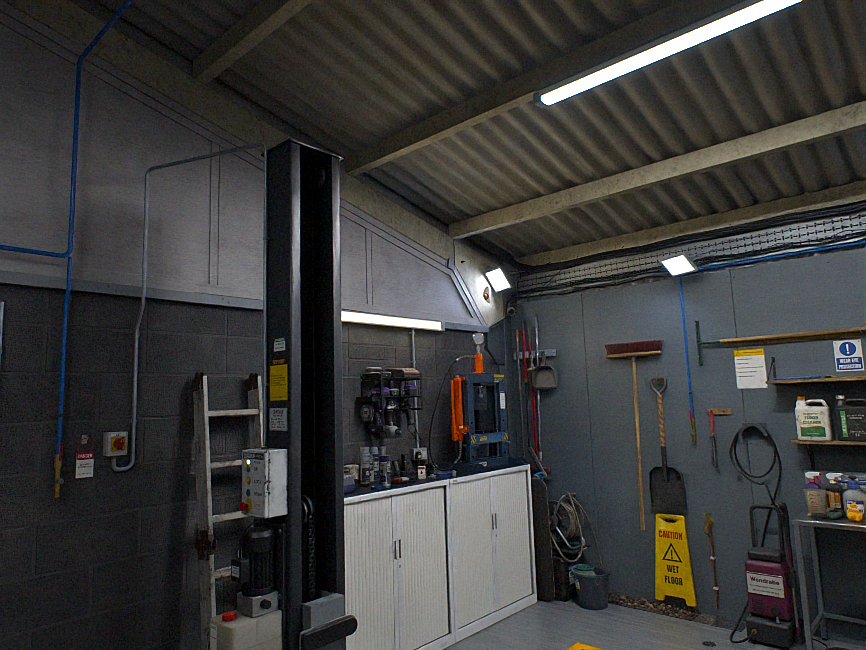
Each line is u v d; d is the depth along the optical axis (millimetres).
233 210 3638
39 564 2697
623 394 4865
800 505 3974
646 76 3300
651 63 3159
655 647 3775
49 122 2937
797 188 4117
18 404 2706
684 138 3761
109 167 3125
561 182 4375
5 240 2745
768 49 3023
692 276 4561
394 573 3629
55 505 2768
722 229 4416
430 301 4889
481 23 3042
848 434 3693
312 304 3046
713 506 4338
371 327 4363
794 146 3444
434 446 4721
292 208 2748
